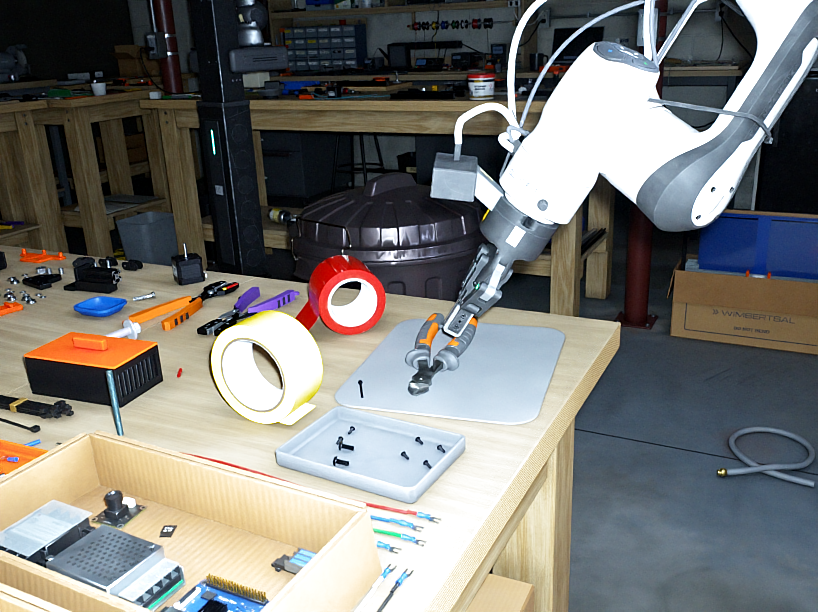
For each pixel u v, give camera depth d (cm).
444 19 529.9
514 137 84.1
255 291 119.7
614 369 270.9
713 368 268.4
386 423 78.8
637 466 212.0
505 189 82.4
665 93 482.1
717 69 405.3
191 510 66.0
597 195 324.9
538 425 79.1
